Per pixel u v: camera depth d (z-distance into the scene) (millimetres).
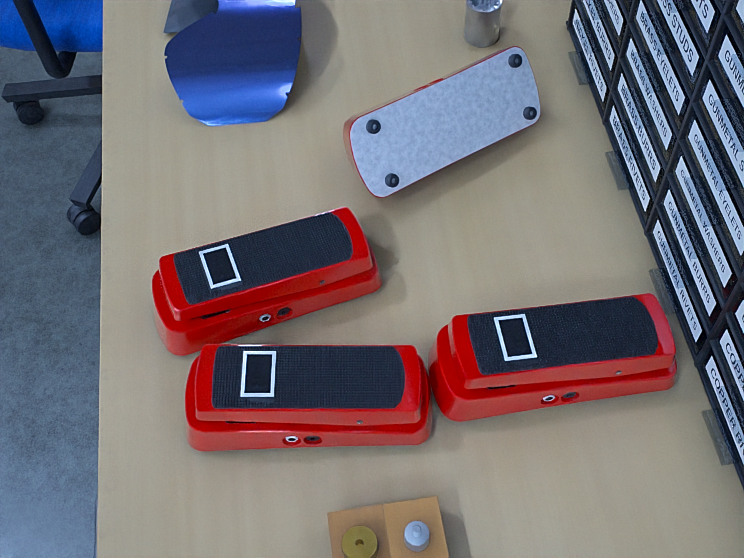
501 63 770
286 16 827
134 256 753
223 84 818
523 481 641
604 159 792
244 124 826
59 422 1664
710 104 597
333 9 903
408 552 591
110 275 743
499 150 801
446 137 762
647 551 613
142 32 893
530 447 654
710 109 598
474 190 778
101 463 658
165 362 699
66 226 1899
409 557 589
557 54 861
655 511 627
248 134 819
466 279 731
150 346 707
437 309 717
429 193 778
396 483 643
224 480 648
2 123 2057
